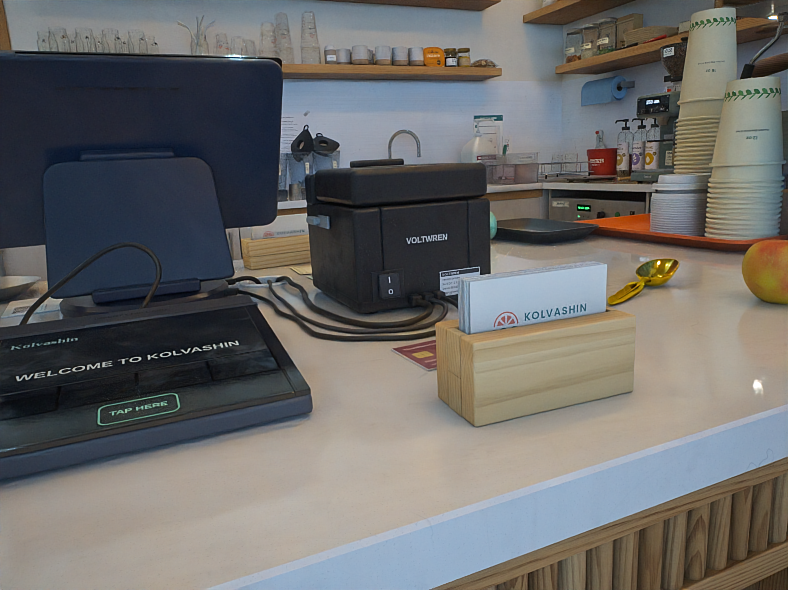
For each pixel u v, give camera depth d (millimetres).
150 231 595
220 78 592
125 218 586
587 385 325
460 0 3069
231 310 433
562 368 317
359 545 217
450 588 273
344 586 217
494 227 941
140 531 230
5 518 244
